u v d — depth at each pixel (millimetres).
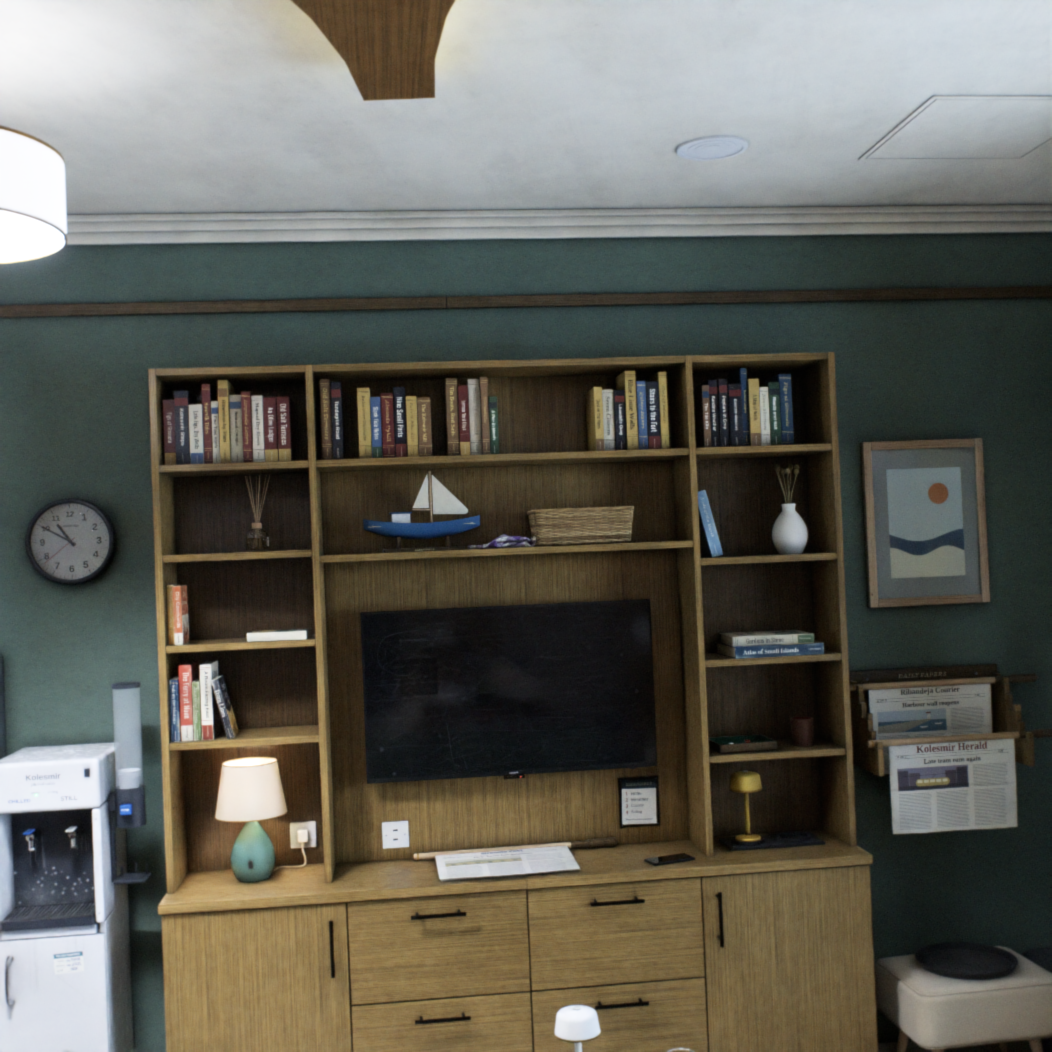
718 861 3928
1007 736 4153
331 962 3708
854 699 4267
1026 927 4394
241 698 4097
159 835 4074
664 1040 3857
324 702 3874
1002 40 2909
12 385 4055
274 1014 3729
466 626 4090
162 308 4096
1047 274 4459
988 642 4403
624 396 4054
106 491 4080
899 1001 3982
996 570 4412
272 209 4063
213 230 4102
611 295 4263
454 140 3459
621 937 3850
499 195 4011
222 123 3248
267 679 4108
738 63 2986
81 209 3971
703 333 4314
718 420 4092
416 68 2696
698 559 4016
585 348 4267
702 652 4010
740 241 4336
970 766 4145
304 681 4121
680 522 4182
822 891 3923
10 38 2674
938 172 3953
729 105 3271
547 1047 3817
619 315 4282
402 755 4058
